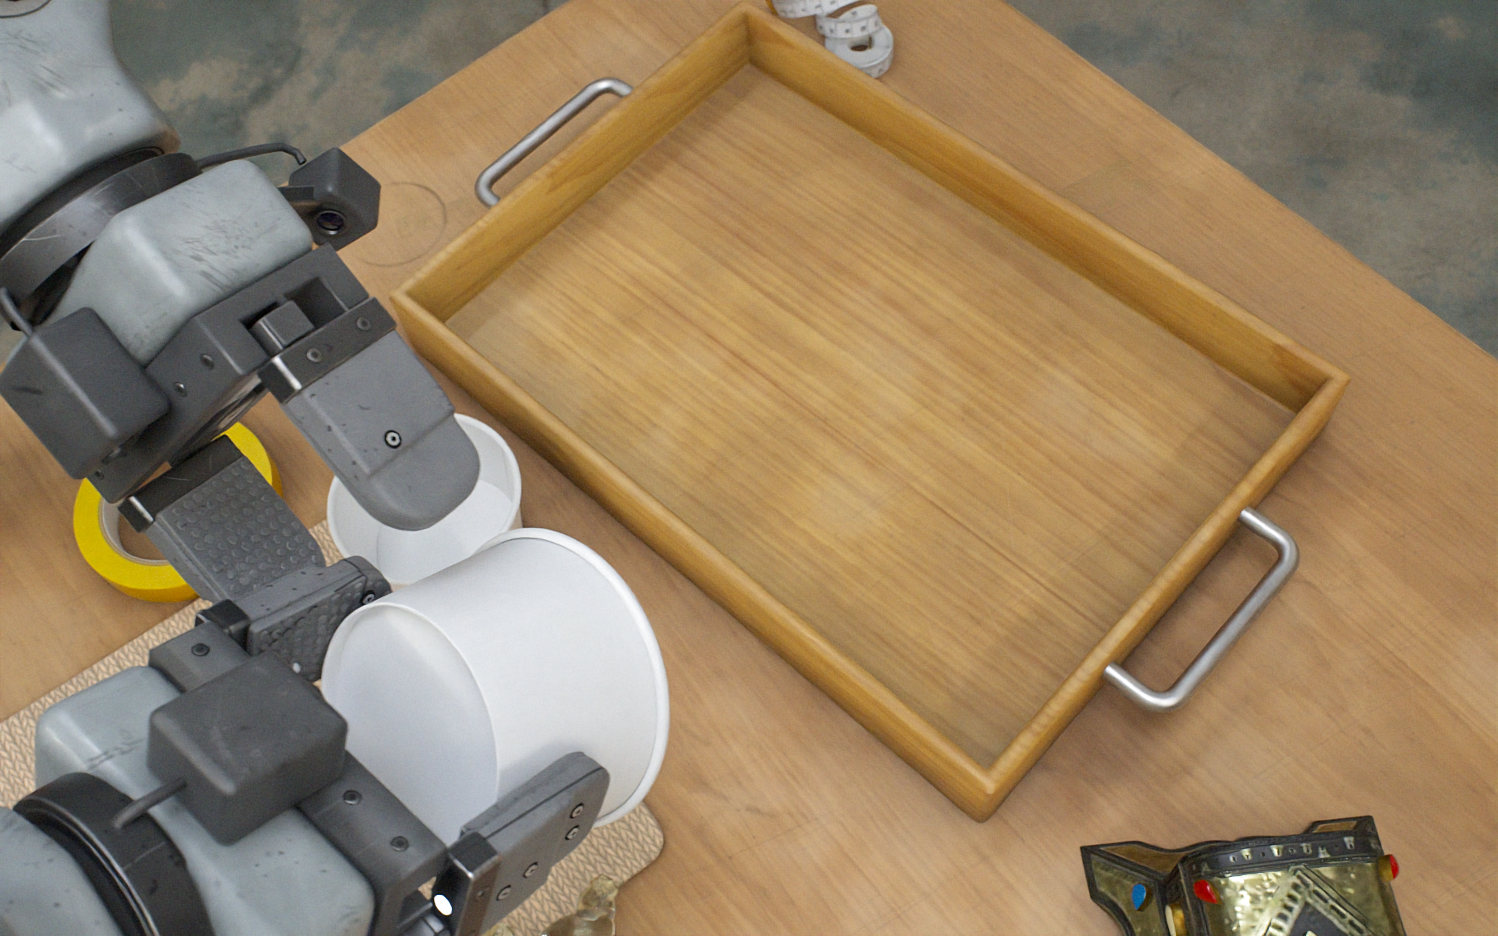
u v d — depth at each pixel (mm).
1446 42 1934
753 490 789
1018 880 690
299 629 423
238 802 336
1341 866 596
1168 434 785
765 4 970
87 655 784
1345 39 1950
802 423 806
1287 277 836
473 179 919
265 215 410
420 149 934
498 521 789
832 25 926
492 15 2097
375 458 395
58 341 390
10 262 397
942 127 838
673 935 691
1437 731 707
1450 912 668
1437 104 1887
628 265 866
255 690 356
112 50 414
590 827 423
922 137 853
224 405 416
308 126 2024
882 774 719
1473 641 727
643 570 781
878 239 861
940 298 838
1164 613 741
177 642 389
